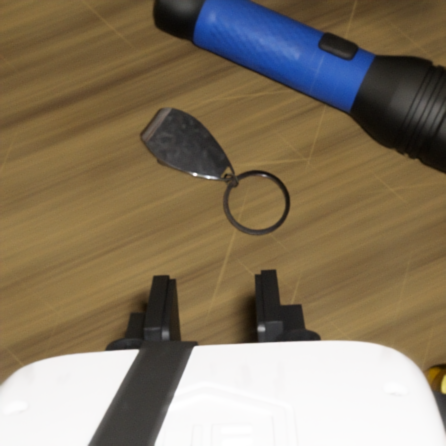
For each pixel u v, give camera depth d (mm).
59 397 205
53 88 459
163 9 445
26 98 457
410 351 429
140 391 199
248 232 437
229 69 465
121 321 428
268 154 453
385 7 477
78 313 429
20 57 463
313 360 213
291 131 457
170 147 444
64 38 467
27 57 463
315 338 255
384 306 434
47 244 437
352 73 429
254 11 440
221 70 464
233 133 455
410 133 422
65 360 221
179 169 442
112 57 465
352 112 438
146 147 452
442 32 474
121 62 464
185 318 430
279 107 460
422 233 444
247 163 451
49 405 203
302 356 215
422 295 436
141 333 275
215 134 455
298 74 436
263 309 270
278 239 441
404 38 472
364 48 470
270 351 218
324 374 207
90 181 447
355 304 434
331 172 451
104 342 426
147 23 470
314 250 440
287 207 441
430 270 439
